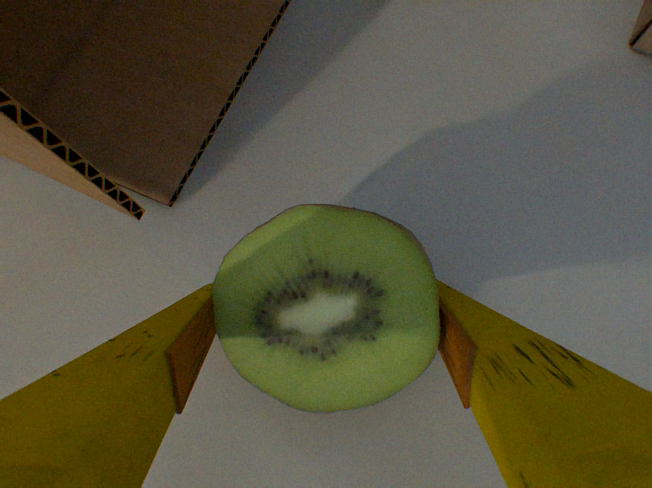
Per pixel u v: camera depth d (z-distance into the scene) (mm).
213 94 157
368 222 91
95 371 71
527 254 134
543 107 149
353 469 119
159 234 146
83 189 124
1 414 60
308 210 94
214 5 170
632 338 124
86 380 68
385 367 97
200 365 97
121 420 62
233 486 121
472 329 86
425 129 150
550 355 74
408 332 94
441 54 160
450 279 133
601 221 135
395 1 169
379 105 155
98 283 143
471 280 133
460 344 85
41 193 155
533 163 143
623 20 158
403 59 160
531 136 146
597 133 145
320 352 101
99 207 151
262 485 120
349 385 101
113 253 146
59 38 171
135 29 169
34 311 141
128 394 66
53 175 126
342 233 93
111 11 173
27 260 147
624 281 129
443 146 148
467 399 83
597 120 146
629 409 58
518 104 150
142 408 68
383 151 149
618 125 145
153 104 158
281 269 99
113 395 64
